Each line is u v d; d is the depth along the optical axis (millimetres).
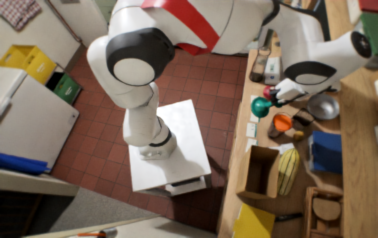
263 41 1848
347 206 390
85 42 2635
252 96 984
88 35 2473
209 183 1242
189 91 2096
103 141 2000
